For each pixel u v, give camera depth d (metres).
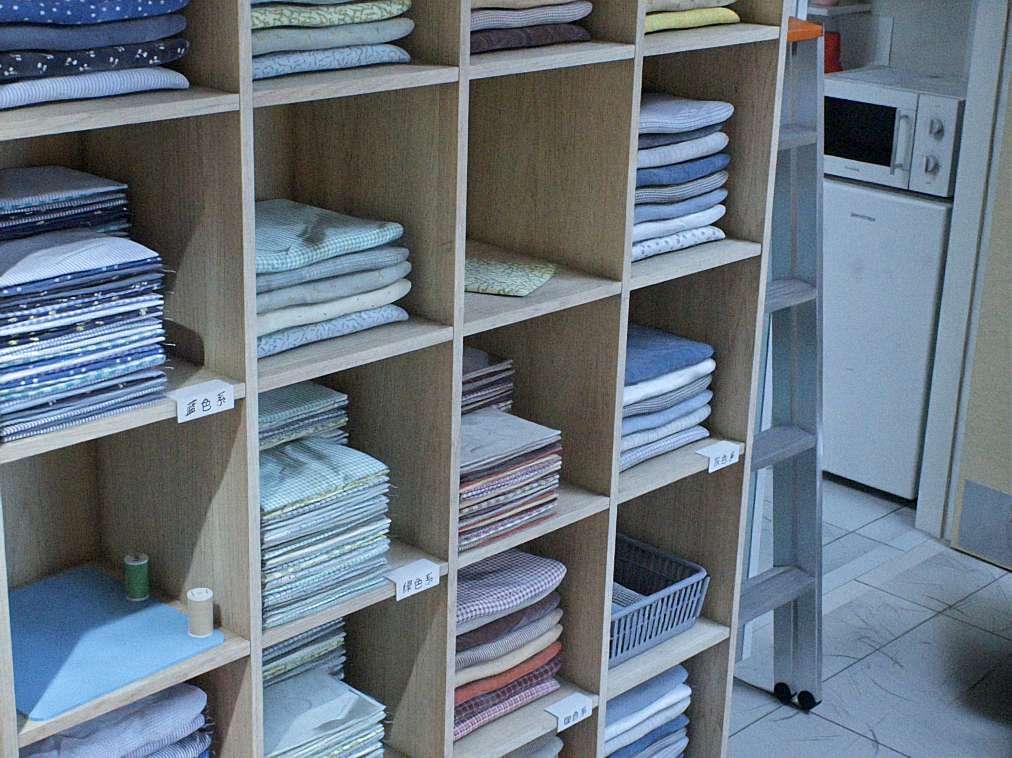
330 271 2.166
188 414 1.986
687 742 3.079
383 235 2.226
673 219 2.669
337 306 2.187
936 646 3.808
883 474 4.532
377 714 2.381
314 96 2.007
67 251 1.881
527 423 2.540
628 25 2.404
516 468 2.460
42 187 2.005
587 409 2.623
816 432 3.345
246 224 1.980
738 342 2.831
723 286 2.828
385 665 2.547
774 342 3.370
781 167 3.268
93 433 1.900
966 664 3.733
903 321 4.387
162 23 1.895
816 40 3.153
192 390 2.004
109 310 1.879
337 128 2.360
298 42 2.028
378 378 2.414
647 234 2.610
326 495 2.195
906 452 4.466
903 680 3.656
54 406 1.864
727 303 2.829
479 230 2.707
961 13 4.570
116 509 2.318
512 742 2.606
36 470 2.261
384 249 2.245
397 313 2.271
